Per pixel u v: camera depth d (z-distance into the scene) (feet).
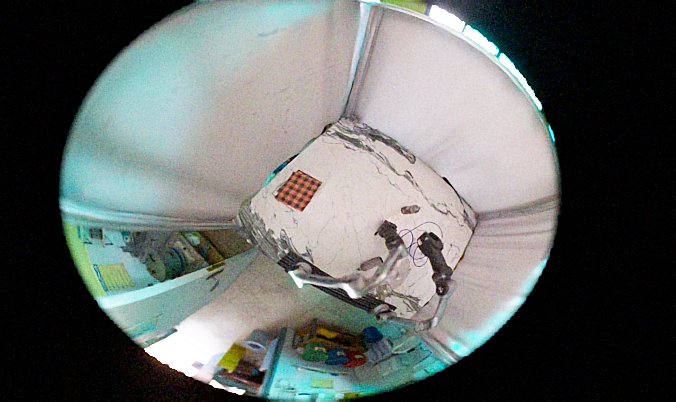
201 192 1.624
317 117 2.461
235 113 1.206
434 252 1.457
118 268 1.292
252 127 1.557
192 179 1.323
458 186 2.646
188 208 1.481
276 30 0.546
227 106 1.064
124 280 1.191
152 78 0.316
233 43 0.495
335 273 2.451
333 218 2.716
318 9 0.391
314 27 0.668
